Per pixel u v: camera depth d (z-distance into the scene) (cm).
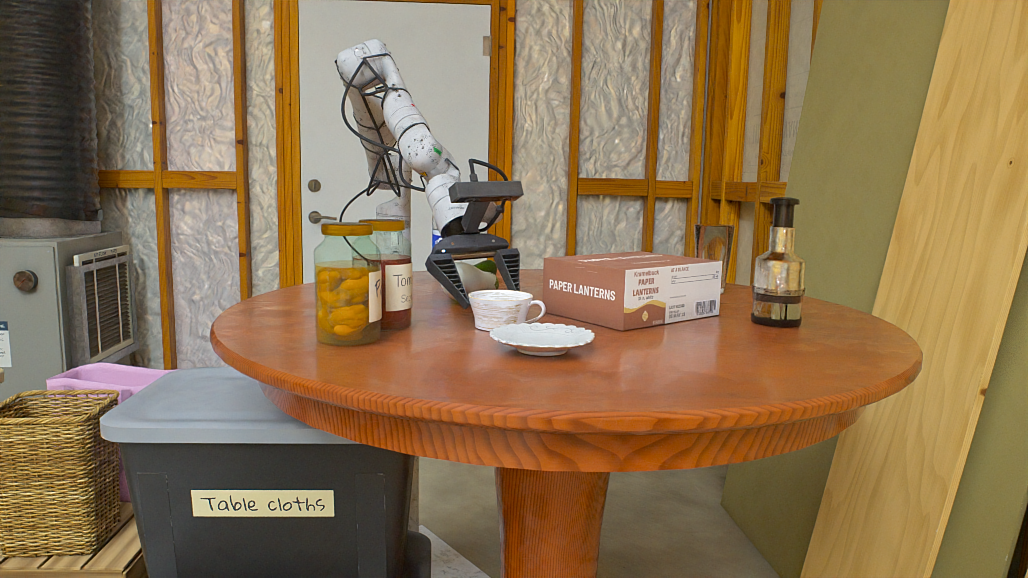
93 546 142.7
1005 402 136.1
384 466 120.6
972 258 143.2
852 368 94.6
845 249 199.9
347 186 363.0
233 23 346.9
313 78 353.8
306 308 129.8
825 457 194.9
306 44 351.1
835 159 211.9
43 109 302.4
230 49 356.5
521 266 384.7
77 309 303.6
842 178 206.6
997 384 138.7
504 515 135.2
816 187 220.9
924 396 150.0
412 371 89.1
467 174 366.7
